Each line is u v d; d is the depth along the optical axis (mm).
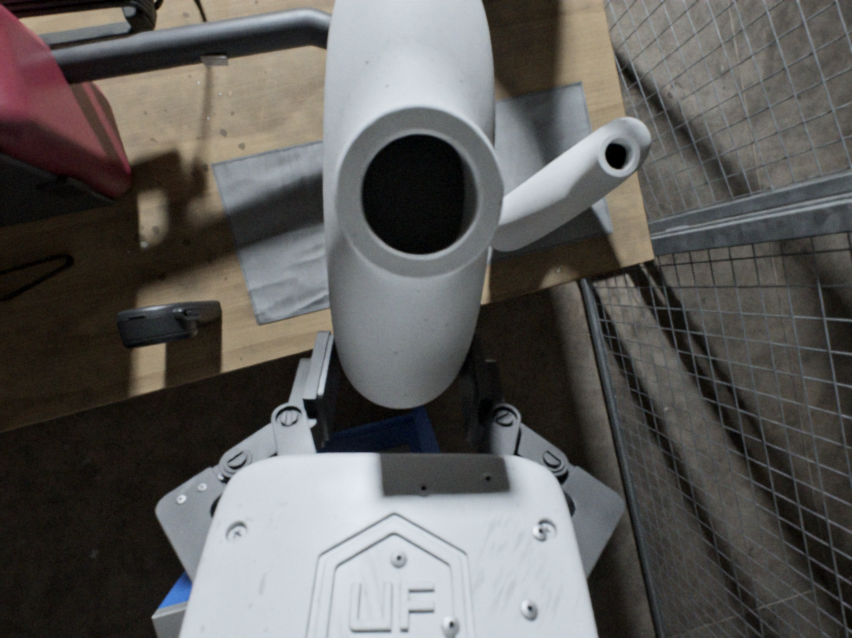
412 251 188
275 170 572
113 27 470
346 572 107
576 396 1438
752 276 1465
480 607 102
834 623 1598
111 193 518
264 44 464
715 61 1398
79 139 431
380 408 1379
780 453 1525
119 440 1311
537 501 123
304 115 571
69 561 1324
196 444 1333
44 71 401
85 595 1336
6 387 561
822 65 1433
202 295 576
